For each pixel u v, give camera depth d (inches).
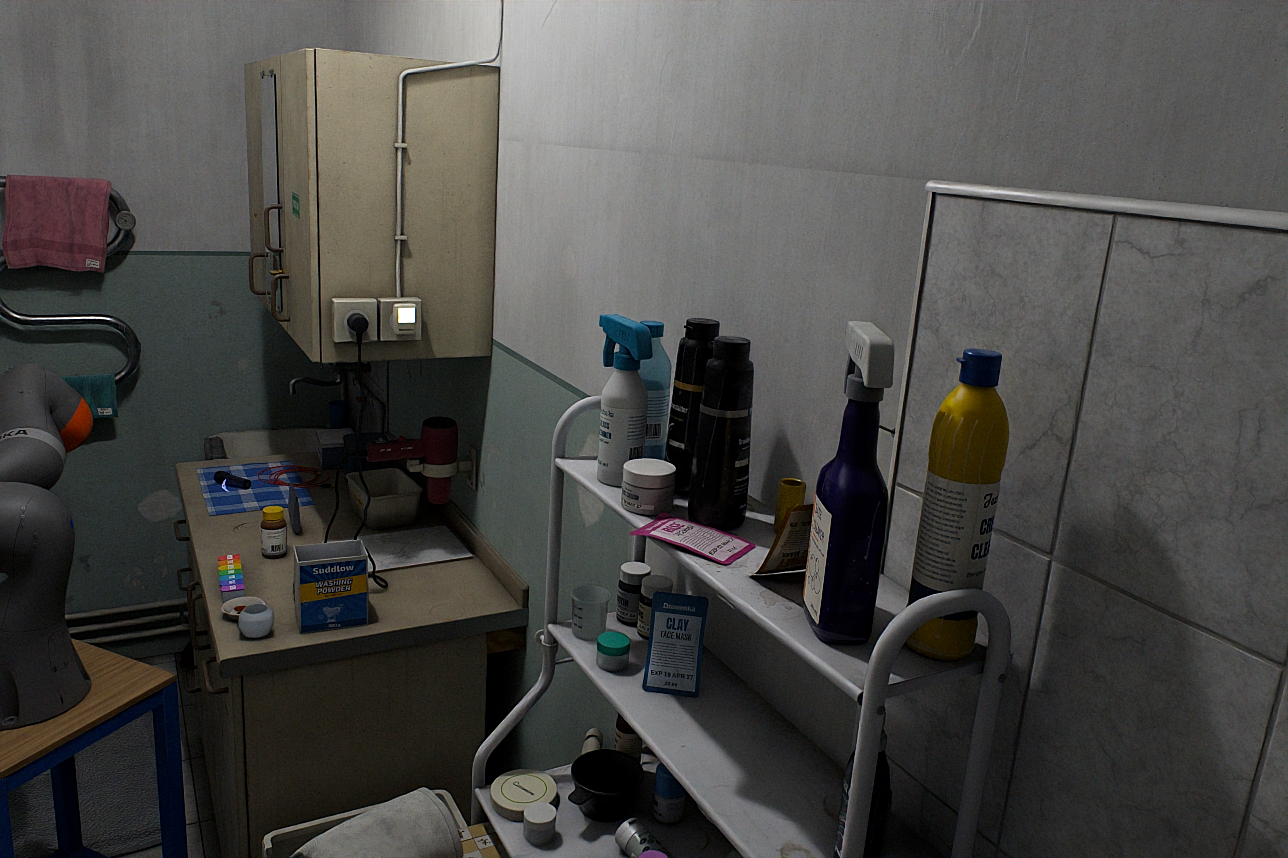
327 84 73.97
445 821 54.08
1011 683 36.84
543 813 53.90
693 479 45.88
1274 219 27.42
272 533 87.00
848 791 37.36
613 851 53.53
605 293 65.59
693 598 51.61
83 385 120.08
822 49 44.54
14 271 117.02
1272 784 28.56
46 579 74.18
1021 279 35.23
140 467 129.14
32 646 74.66
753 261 50.37
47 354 120.84
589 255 67.37
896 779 42.83
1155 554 31.34
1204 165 29.51
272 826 76.90
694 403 48.84
